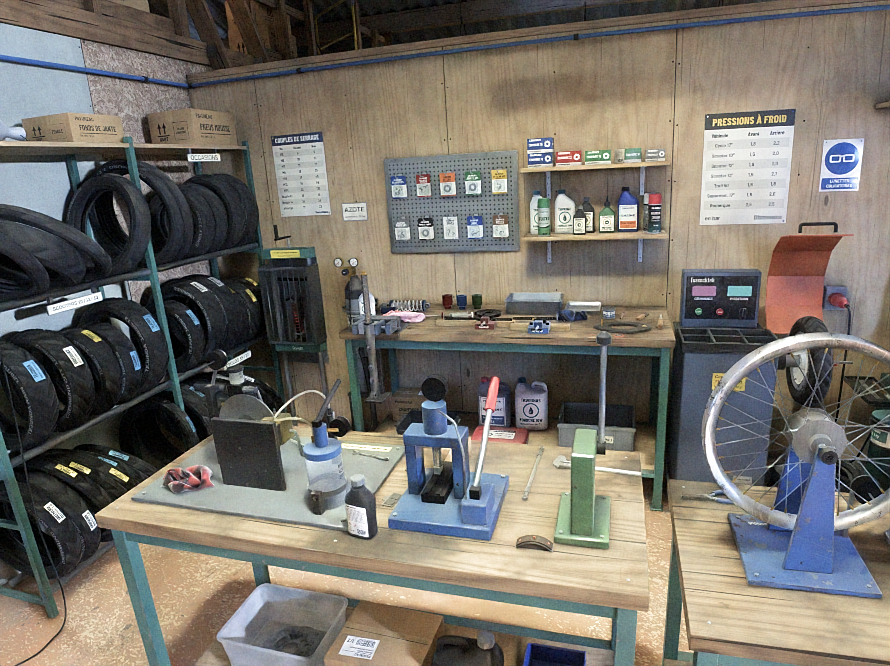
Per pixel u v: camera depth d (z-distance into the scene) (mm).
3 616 2351
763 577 1215
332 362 3908
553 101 3053
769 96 2768
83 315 2769
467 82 3147
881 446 2471
